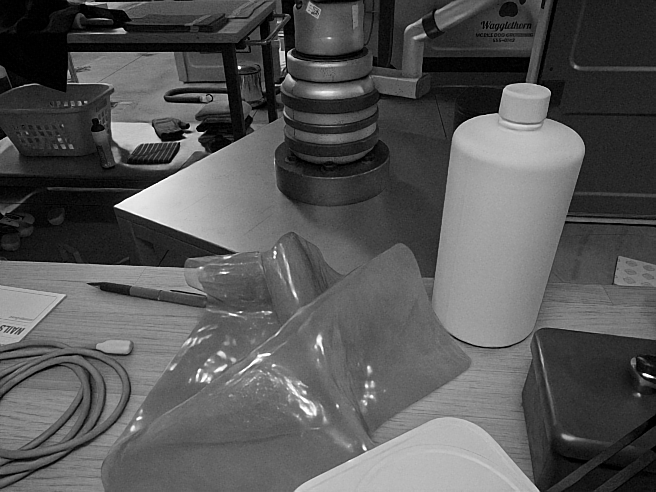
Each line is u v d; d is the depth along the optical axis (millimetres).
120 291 472
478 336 398
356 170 681
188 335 429
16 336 429
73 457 334
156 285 488
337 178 666
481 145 326
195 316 449
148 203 709
